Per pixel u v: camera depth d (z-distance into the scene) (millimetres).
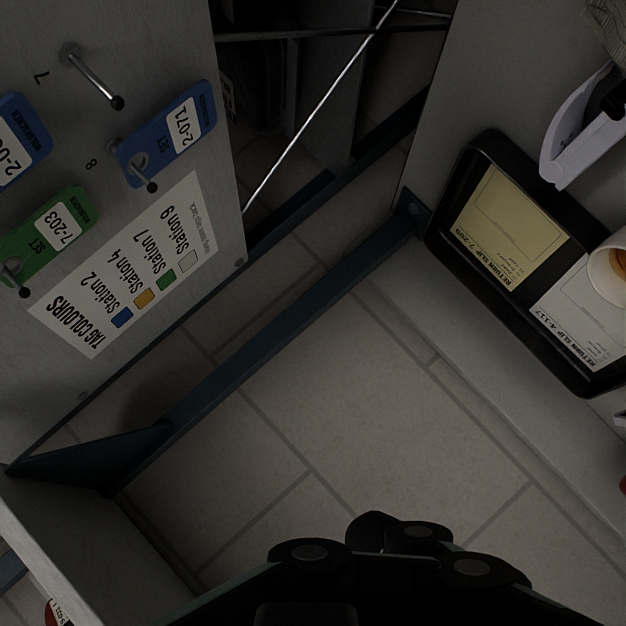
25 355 512
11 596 697
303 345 735
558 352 653
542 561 692
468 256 667
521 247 577
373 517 214
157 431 647
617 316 537
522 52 422
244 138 778
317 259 751
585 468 685
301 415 722
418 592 132
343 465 713
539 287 604
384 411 721
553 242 535
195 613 117
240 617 118
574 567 691
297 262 751
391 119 762
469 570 134
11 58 284
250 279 749
